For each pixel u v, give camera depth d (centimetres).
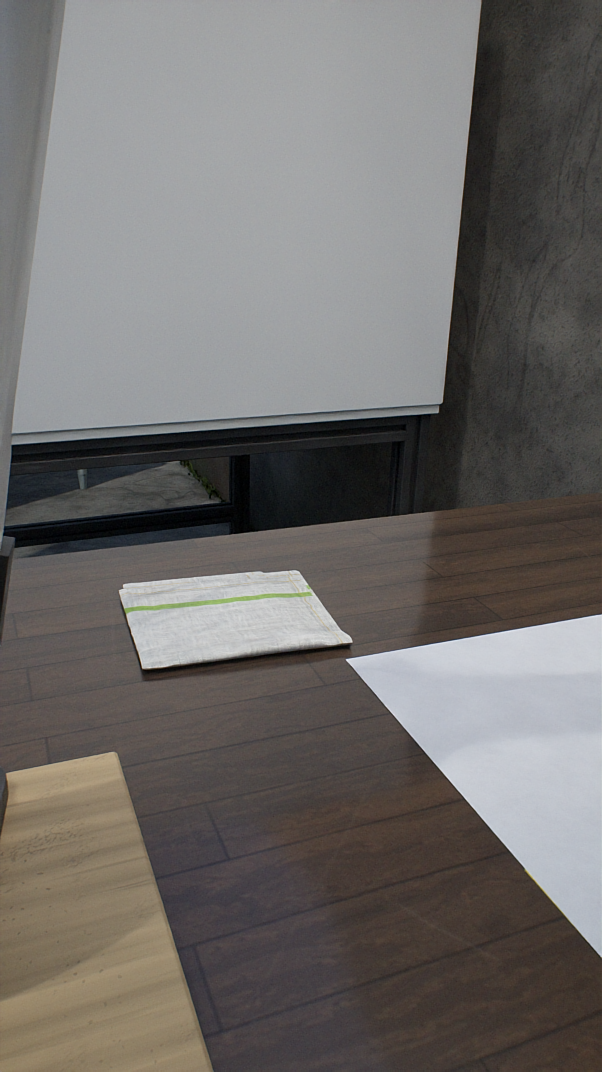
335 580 61.0
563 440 136.1
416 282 135.5
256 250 123.1
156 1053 24.7
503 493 152.9
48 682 46.9
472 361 156.8
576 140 125.2
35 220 19.4
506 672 49.2
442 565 64.2
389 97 122.7
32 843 32.7
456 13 122.1
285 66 115.4
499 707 45.6
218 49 111.2
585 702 46.4
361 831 36.2
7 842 32.8
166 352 123.3
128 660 49.4
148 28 107.1
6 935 28.6
